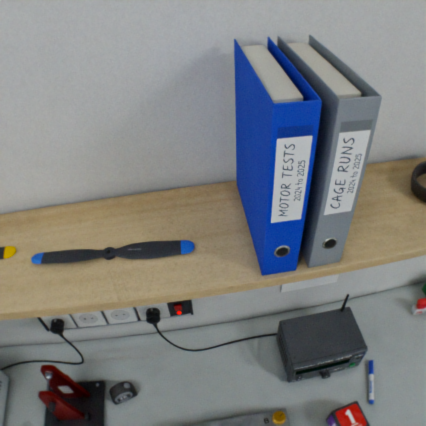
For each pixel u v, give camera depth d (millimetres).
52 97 599
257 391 988
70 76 581
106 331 1113
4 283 599
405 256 614
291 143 428
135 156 709
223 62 609
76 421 914
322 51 535
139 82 610
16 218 722
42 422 922
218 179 778
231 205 719
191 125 683
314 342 966
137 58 581
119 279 601
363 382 978
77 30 532
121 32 548
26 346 1107
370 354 1041
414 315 1122
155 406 967
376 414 902
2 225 708
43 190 725
